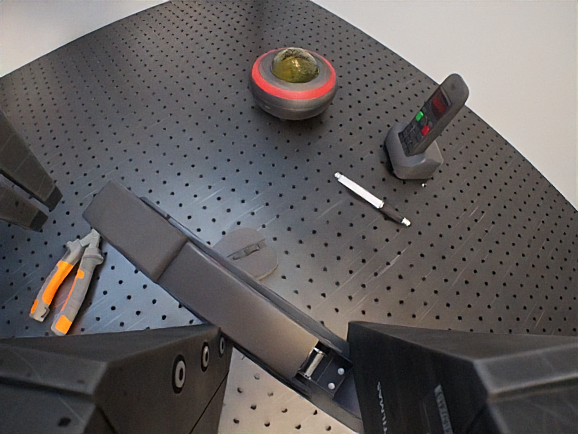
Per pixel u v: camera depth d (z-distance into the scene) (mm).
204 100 548
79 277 362
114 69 583
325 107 505
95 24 650
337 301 397
